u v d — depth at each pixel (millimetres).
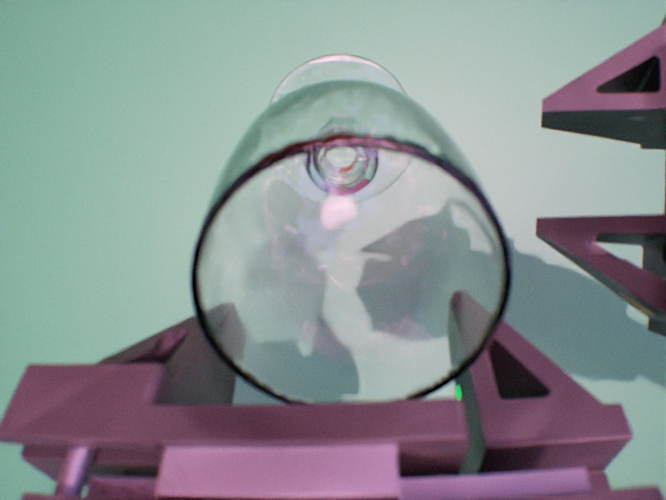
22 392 87
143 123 403
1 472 386
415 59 403
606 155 394
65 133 404
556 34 402
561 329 385
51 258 397
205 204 398
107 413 82
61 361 391
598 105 135
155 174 400
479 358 112
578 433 95
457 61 402
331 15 407
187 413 81
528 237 391
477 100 399
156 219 398
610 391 381
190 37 408
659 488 64
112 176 401
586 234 128
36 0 414
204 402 109
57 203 400
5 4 415
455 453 78
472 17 404
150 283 394
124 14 411
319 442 75
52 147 404
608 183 392
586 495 64
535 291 388
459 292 128
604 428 95
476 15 404
